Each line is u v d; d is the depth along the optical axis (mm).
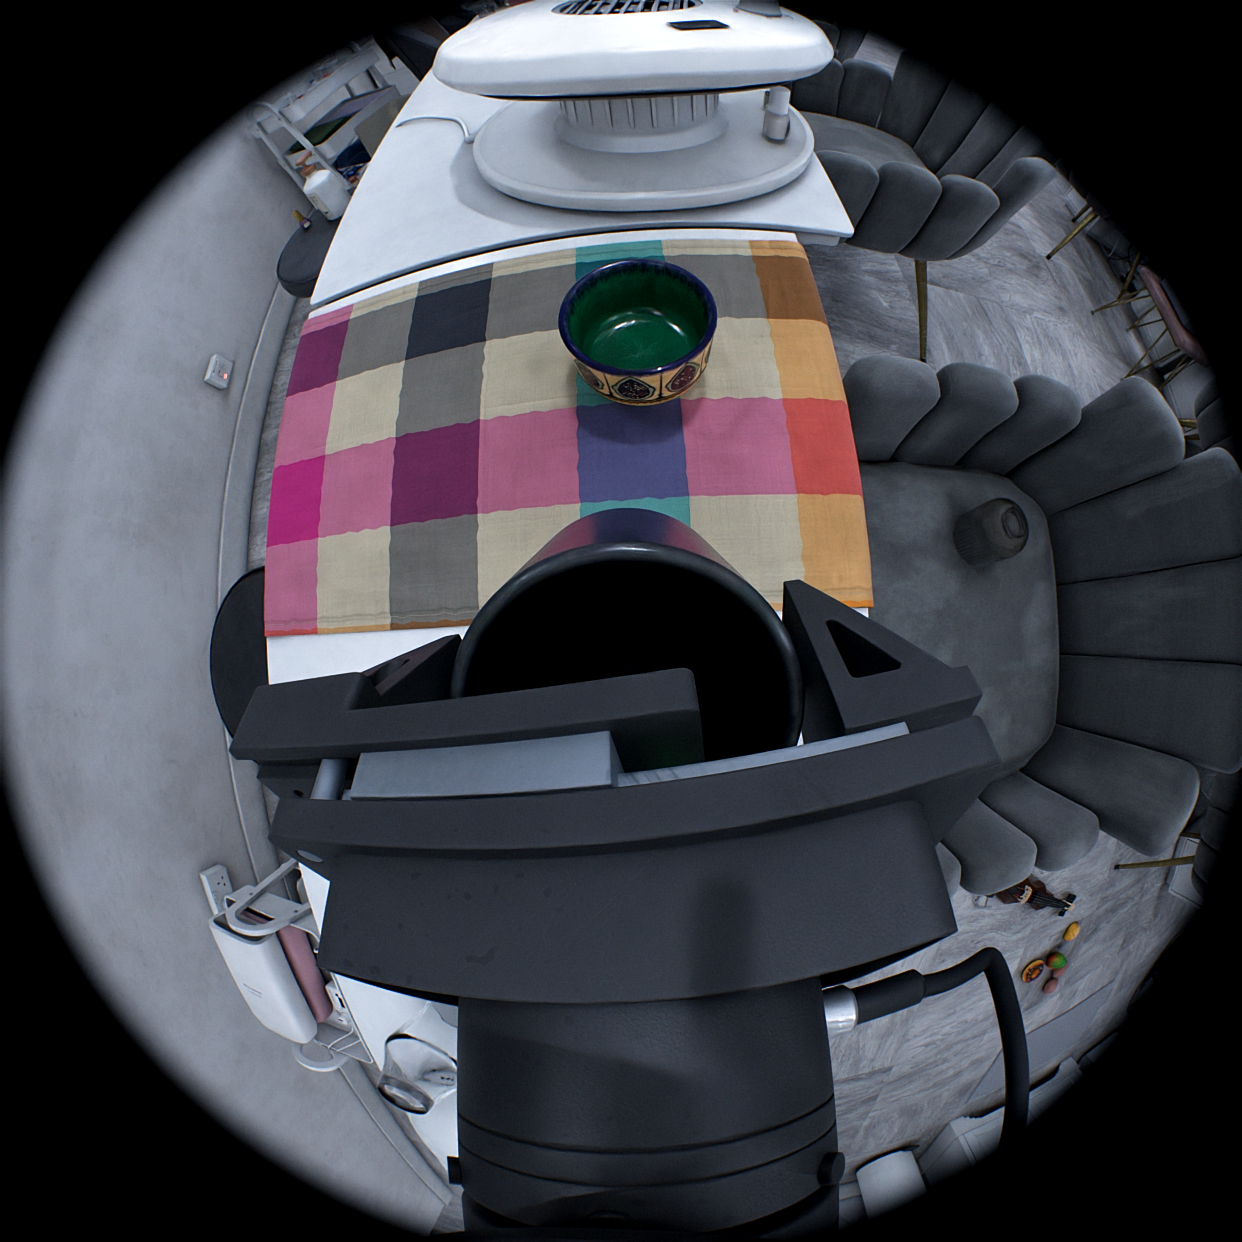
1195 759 244
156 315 610
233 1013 709
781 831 51
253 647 640
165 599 851
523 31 132
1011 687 534
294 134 602
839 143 555
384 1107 1117
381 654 318
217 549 1051
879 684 87
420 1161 1086
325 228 657
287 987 599
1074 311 926
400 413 319
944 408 437
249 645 641
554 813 54
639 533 107
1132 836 291
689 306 260
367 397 323
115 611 673
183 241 576
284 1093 696
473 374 315
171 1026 456
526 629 172
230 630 646
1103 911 887
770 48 124
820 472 291
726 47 125
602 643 194
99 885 456
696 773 64
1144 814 287
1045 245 927
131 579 726
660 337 285
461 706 69
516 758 64
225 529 1066
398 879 54
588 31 127
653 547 95
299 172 906
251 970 568
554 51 133
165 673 842
